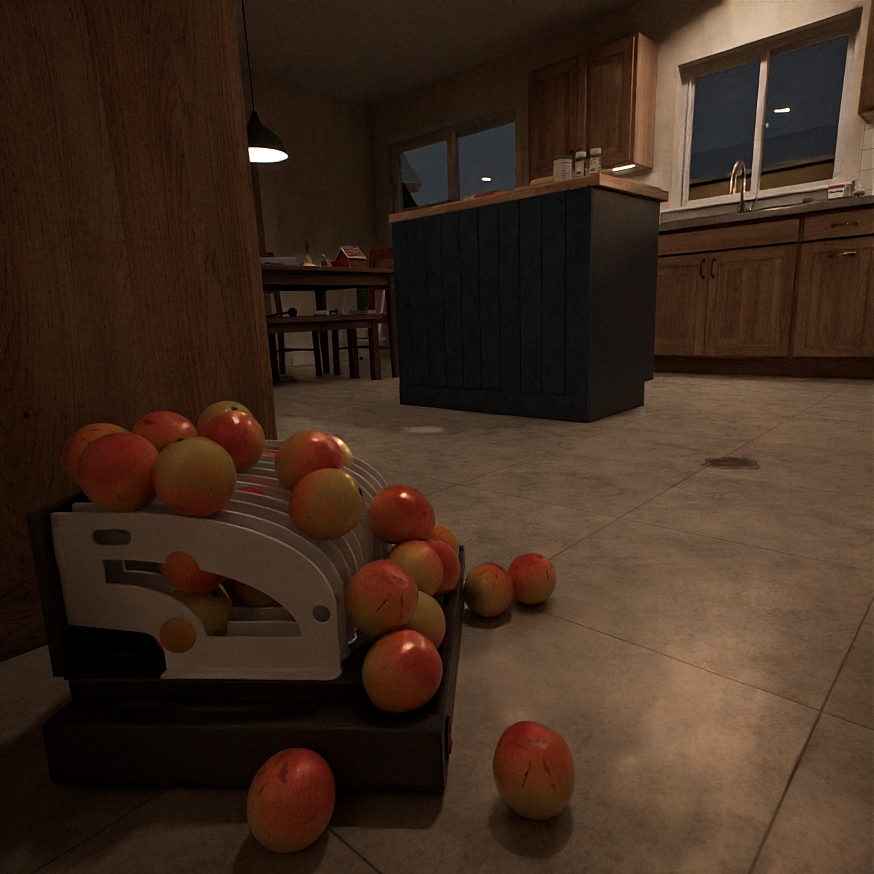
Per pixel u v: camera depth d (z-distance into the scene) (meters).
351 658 0.645
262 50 4.773
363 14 4.262
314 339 4.659
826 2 3.608
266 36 4.544
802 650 0.814
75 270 0.879
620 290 2.488
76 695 0.636
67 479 0.899
